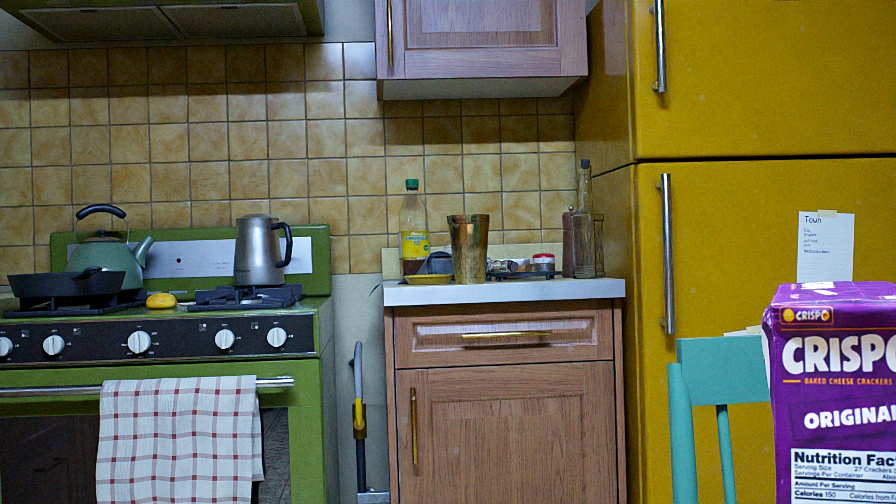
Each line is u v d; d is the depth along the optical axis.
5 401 2.012
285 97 2.718
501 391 2.179
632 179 2.157
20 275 2.066
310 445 2.062
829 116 2.125
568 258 2.416
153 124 2.692
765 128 2.114
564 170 2.779
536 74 2.436
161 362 2.045
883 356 0.395
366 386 2.735
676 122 2.099
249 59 2.709
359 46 2.734
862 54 2.131
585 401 2.193
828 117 2.125
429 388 2.166
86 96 2.675
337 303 2.729
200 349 2.048
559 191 2.778
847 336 0.399
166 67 2.692
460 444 2.173
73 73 2.672
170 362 2.048
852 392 0.399
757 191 2.113
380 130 2.738
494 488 2.179
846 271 2.128
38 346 2.022
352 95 2.731
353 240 2.733
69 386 1.968
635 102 2.100
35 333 2.022
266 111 2.716
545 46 2.444
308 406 2.062
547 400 2.195
